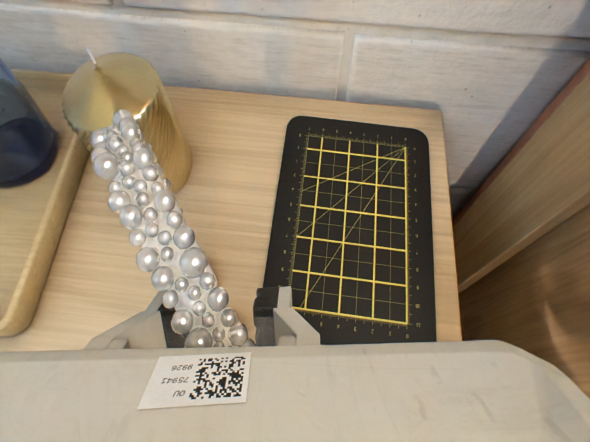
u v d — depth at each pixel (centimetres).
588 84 23.5
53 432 7.6
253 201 29.4
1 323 23.4
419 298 26.0
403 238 27.8
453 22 27.0
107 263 27.3
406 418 7.5
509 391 8.0
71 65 35.1
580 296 24.0
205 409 8.0
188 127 32.4
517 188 30.5
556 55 28.5
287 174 30.1
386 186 29.7
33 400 8.4
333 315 25.5
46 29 31.8
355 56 30.7
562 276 25.8
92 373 9.1
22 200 28.9
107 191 29.8
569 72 29.7
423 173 30.1
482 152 39.3
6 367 9.5
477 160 40.6
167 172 27.4
